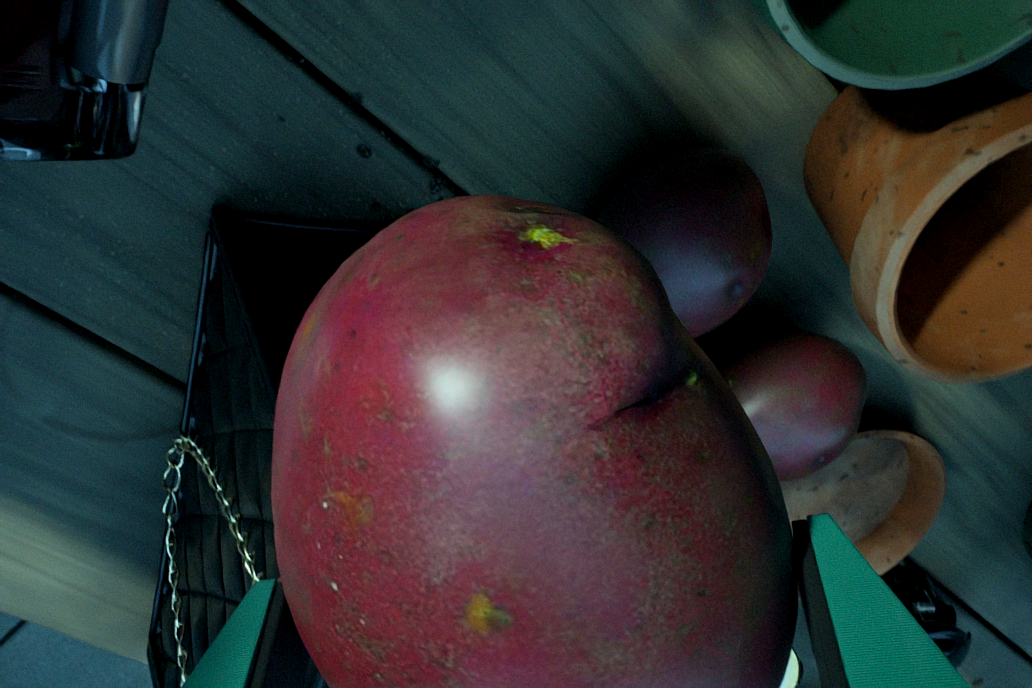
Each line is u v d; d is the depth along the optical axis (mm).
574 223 149
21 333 458
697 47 470
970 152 416
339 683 157
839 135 486
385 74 440
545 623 137
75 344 467
